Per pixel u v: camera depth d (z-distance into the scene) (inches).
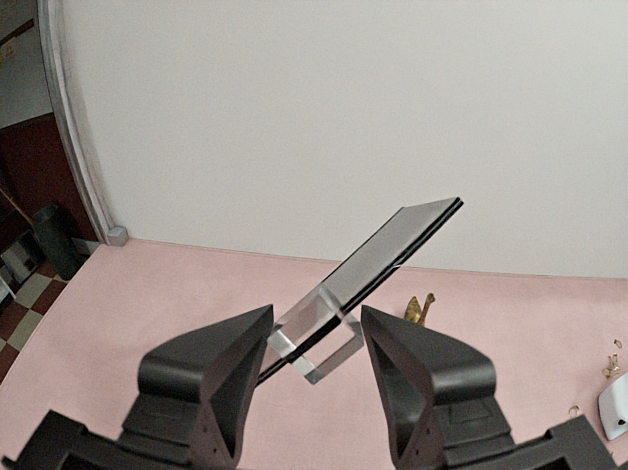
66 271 58.82
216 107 17.27
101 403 12.73
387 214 20.75
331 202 20.69
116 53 14.92
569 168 16.29
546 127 15.05
